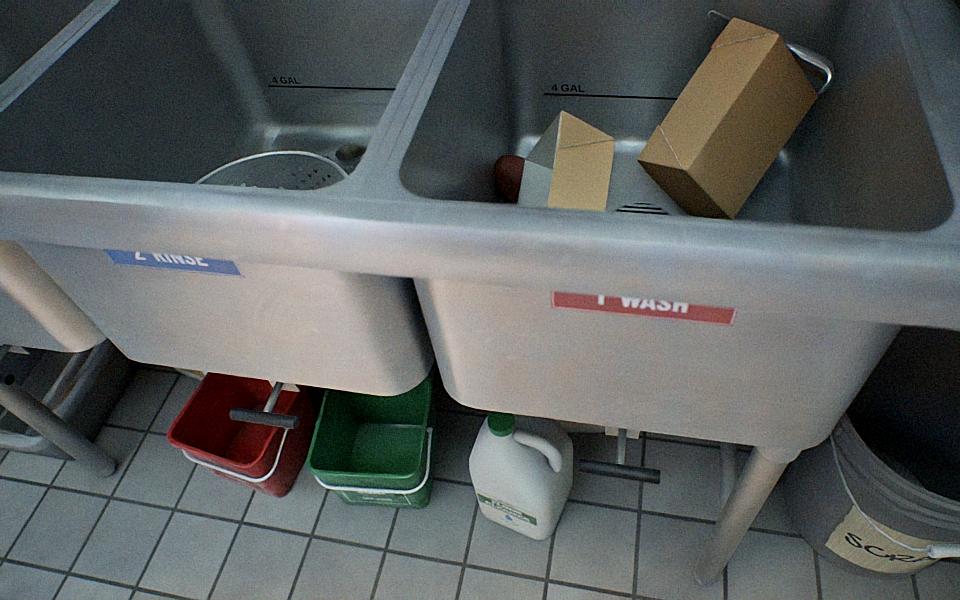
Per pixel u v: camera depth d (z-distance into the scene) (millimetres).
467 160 750
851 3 728
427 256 475
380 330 664
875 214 596
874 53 639
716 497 1236
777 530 1188
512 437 1070
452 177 695
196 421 1293
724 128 747
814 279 414
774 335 532
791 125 800
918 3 607
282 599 1199
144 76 839
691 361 584
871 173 616
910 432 1178
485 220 451
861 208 634
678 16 817
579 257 443
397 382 741
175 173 916
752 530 1192
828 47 787
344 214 472
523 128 993
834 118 749
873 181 609
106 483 1384
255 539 1275
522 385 677
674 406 649
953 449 1113
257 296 646
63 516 1346
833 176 732
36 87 690
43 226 547
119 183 524
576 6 834
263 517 1302
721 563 1029
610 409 679
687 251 424
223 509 1321
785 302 436
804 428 633
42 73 695
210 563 1254
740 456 1282
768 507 1215
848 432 915
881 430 1217
